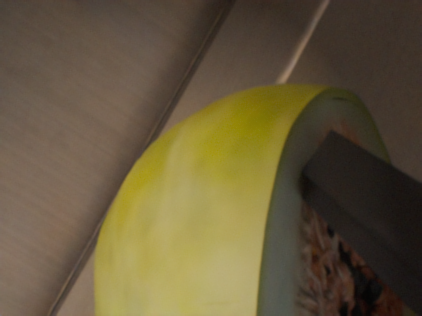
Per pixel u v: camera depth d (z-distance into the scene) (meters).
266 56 0.237
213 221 0.082
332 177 0.077
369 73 0.184
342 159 0.077
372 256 0.064
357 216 0.067
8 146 0.286
